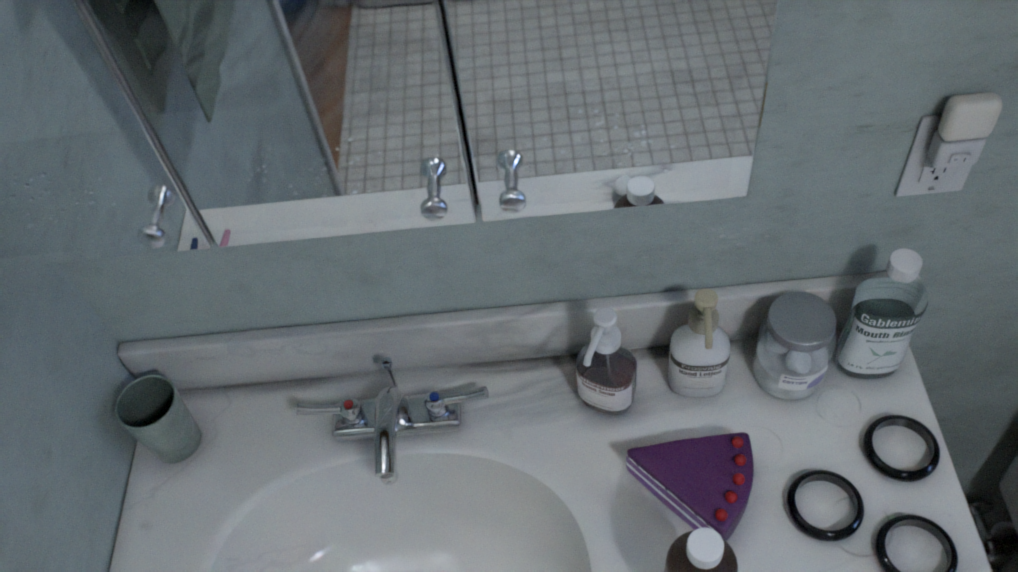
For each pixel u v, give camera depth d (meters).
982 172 0.981
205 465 1.132
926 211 1.027
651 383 1.145
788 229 1.040
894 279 0.984
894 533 1.008
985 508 1.648
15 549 0.897
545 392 1.151
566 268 1.076
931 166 0.961
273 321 1.130
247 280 1.064
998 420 1.432
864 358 1.083
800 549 1.007
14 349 0.927
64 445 1.002
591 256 1.061
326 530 1.177
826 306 1.051
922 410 1.091
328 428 1.148
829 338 1.030
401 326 1.119
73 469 1.016
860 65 0.856
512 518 1.159
